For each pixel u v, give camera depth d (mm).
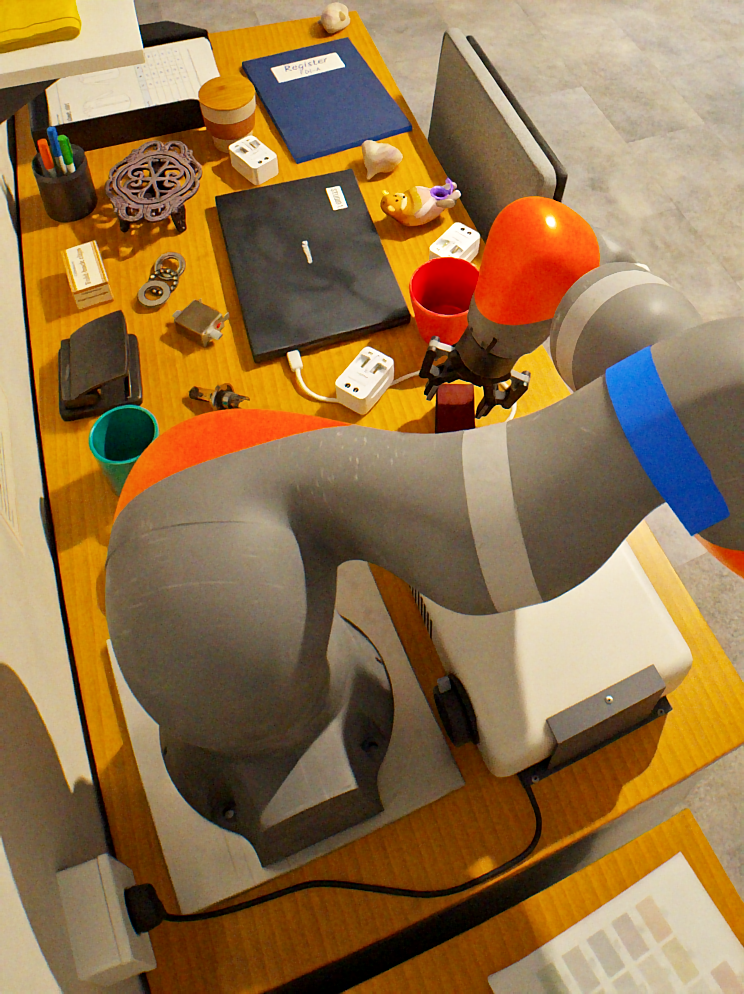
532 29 3268
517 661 874
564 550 606
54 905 547
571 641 899
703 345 641
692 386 618
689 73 3215
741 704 963
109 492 1023
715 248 2565
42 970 476
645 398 622
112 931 559
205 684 548
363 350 1203
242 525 600
